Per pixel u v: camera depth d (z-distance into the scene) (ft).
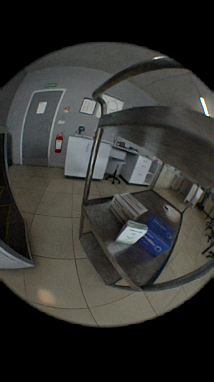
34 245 1.245
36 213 2.171
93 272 1.243
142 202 1.764
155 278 0.335
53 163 5.912
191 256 1.273
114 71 2.231
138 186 7.396
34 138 4.246
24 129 3.393
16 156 4.095
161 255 0.636
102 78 2.926
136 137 0.681
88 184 1.038
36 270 0.676
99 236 0.765
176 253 1.734
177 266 1.147
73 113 4.408
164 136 0.334
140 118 0.330
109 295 0.657
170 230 0.740
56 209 2.737
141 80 2.607
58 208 2.817
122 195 1.251
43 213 2.323
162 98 3.801
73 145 4.072
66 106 3.886
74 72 1.870
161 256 0.622
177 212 1.718
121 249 0.723
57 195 3.430
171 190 10.497
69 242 1.845
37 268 0.743
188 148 0.263
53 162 5.872
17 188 2.585
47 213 2.405
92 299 0.498
